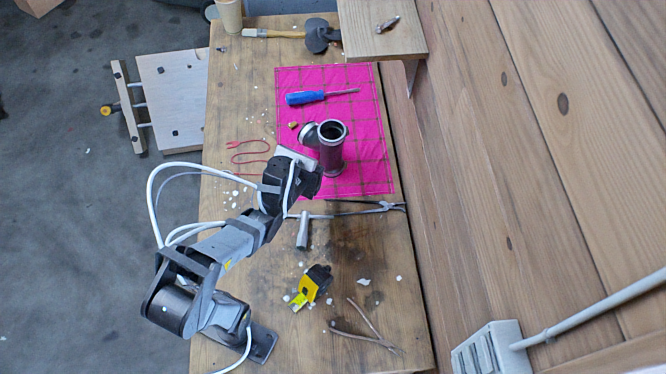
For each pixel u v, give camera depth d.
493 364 0.586
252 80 1.428
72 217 2.157
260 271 1.113
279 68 1.452
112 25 2.824
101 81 2.591
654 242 0.351
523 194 0.556
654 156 0.344
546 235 0.509
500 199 0.630
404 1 0.985
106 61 2.669
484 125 0.660
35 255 2.060
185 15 2.875
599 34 0.397
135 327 1.903
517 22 0.541
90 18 2.855
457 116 0.773
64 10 2.890
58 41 2.750
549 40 0.476
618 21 0.371
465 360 0.687
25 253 2.064
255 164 1.270
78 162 2.313
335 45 1.508
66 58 2.679
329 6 1.666
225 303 0.842
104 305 1.948
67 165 2.304
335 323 1.050
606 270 0.411
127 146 2.366
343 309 1.068
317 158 1.280
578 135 0.438
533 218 0.536
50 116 2.461
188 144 2.253
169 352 1.854
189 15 2.876
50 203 2.194
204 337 1.034
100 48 2.723
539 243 0.526
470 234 0.757
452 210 0.839
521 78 0.542
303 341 1.031
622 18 0.366
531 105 0.533
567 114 0.453
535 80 0.510
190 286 0.769
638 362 0.368
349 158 1.281
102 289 1.983
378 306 1.072
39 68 2.637
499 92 0.602
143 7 2.910
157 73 2.134
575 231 0.454
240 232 0.813
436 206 0.944
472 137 0.711
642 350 0.362
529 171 0.537
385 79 1.403
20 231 2.119
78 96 2.533
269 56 1.481
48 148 2.355
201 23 2.839
